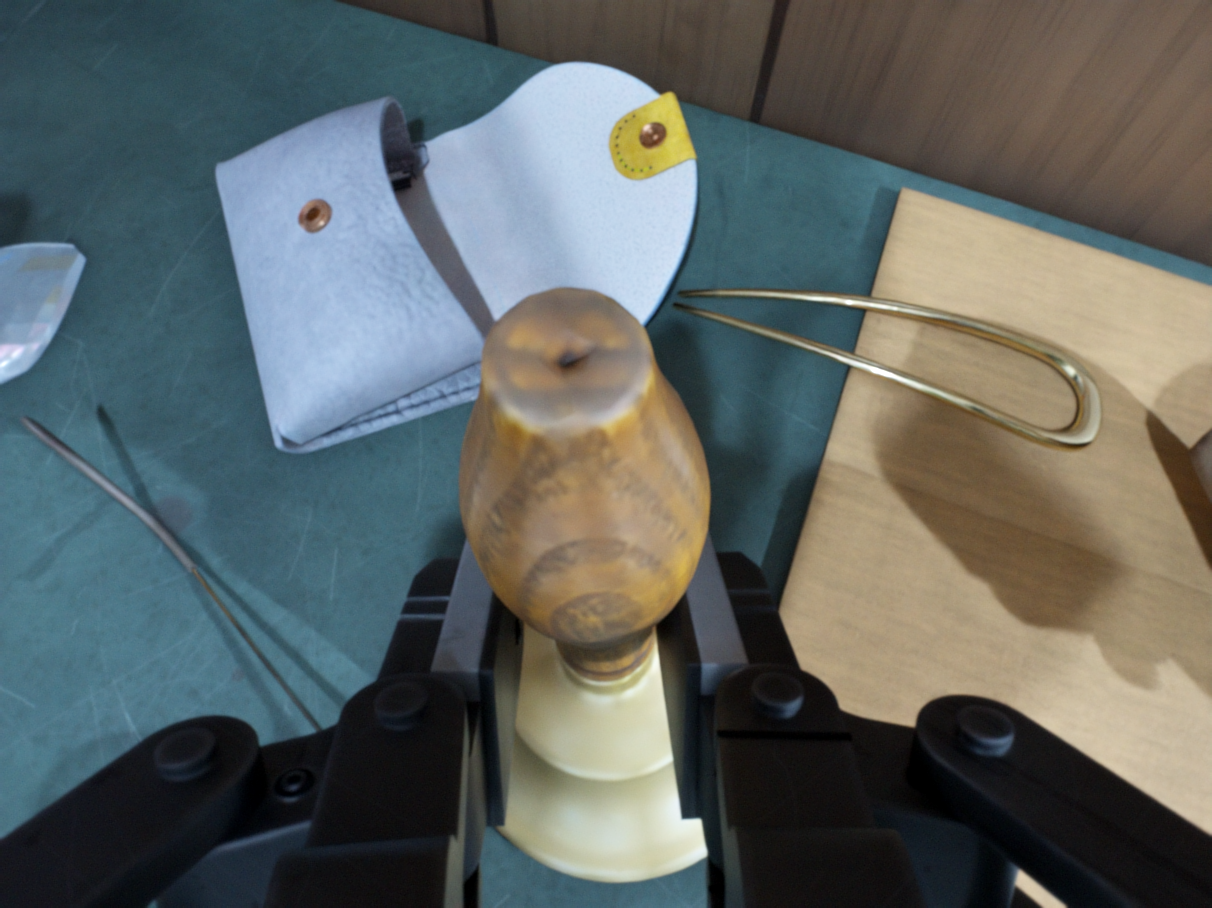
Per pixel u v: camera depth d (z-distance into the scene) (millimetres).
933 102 257
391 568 216
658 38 274
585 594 74
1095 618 212
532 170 266
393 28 301
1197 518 225
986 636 209
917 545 219
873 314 249
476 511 72
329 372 213
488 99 287
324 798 68
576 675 137
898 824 73
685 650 89
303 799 74
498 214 265
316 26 301
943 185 277
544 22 285
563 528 66
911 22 237
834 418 237
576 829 176
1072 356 245
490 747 89
